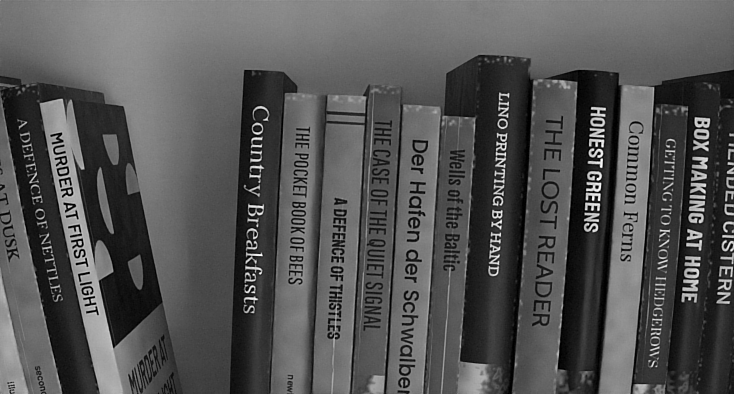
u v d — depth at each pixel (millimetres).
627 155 488
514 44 659
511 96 489
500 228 493
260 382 492
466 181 488
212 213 662
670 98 517
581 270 492
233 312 492
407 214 486
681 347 501
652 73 662
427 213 486
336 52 657
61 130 485
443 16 657
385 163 486
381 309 490
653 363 494
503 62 487
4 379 494
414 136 483
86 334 492
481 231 494
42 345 494
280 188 497
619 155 488
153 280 621
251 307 489
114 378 493
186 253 663
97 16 652
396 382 491
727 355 505
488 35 658
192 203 661
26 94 484
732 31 661
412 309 489
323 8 655
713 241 502
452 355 493
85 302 490
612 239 491
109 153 566
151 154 659
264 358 492
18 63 653
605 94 487
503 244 493
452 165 487
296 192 494
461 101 555
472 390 498
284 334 499
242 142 486
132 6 652
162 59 655
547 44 659
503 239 493
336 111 485
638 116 487
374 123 485
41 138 487
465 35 658
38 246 489
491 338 496
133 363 528
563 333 496
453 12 657
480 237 494
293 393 501
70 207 487
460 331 493
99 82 655
